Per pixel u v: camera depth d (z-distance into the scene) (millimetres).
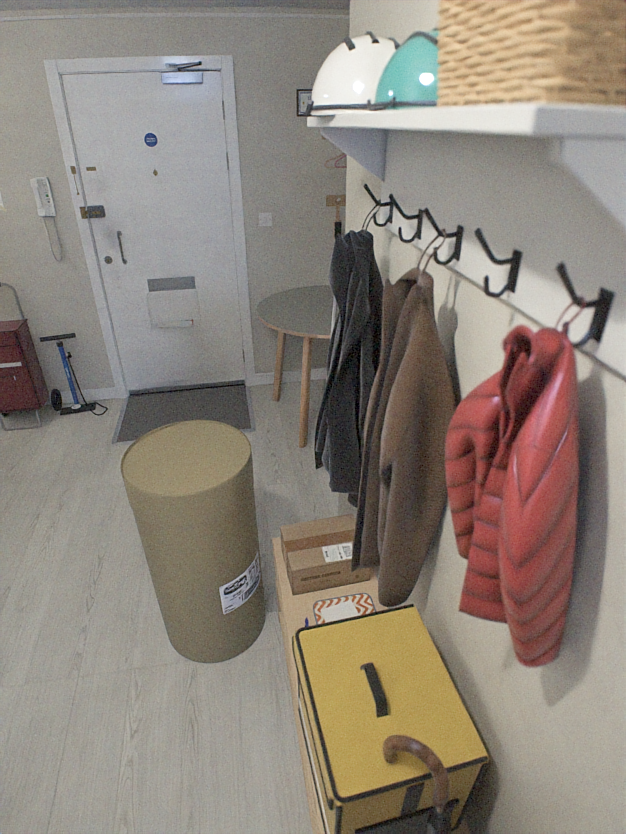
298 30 2646
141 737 1585
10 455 2972
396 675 965
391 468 967
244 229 3151
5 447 3046
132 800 1424
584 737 634
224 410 3412
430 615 1193
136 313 3304
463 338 883
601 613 587
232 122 2812
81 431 3202
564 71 348
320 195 3127
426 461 973
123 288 3204
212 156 2903
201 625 1696
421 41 597
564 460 508
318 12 2618
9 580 2146
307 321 2764
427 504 1016
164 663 1817
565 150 337
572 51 340
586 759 632
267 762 1522
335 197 3135
